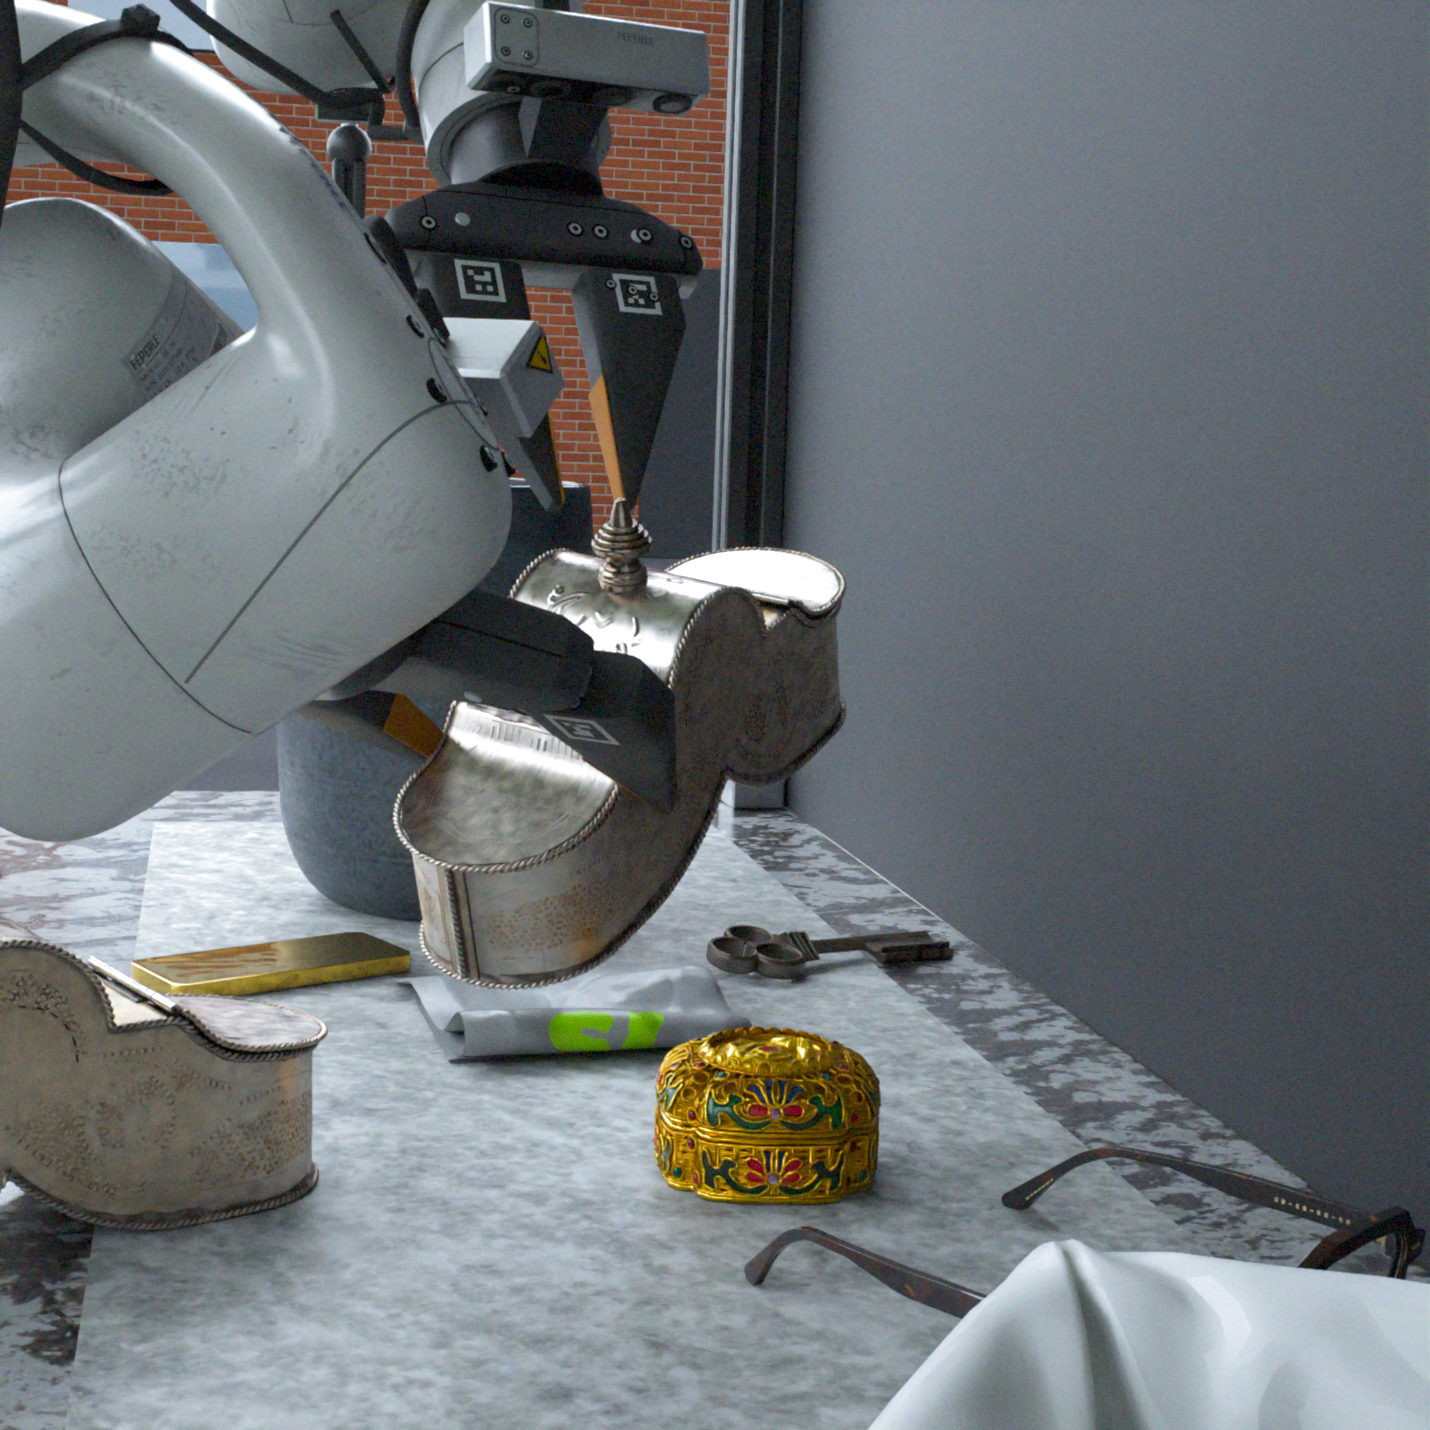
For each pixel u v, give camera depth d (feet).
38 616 1.539
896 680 4.095
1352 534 2.455
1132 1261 1.016
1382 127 2.396
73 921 3.608
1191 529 2.860
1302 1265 1.943
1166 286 2.939
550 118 2.789
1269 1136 2.641
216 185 1.515
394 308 1.573
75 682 1.544
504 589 3.552
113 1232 2.269
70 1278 2.152
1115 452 3.103
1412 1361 0.962
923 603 3.941
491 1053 2.872
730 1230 2.335
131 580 1.529
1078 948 3.227
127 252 1.694
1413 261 2.332
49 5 1.593
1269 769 2.646
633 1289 2.168
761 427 4.905
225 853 4.180
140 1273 2.165
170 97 1.533
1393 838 2.367
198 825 4.445
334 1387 1.930
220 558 1.522
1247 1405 0.954
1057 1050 3.060
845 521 4.431
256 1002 2.524
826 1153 2.412
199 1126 2.290
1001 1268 2.256
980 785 3.643
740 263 4.816
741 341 4.839
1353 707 2.451
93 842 4.250
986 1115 2.754
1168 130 2.935
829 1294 2.173
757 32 4.757
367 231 1.646
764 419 4.882
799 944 3.440
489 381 2.070
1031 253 3.426
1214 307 2.797
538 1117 2.685
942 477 3.841
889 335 4.147
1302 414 2.569
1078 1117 2.765
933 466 3.889
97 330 1.656
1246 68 2.713
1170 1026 2.916
